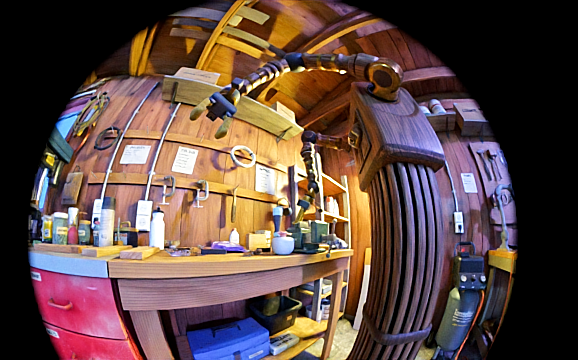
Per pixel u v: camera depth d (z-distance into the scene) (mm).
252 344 588
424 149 171
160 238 512
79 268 101
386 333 242
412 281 238
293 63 233
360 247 1395
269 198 1205
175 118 680
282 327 896
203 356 428
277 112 947
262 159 1161
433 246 202
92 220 373
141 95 416
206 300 323
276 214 581
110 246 265
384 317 262
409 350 192
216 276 344
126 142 479
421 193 230
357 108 291
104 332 125
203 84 545
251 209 1120
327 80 962
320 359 824
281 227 1311
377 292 332
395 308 255
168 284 267
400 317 227
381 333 252
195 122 787
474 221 339
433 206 206
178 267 266
